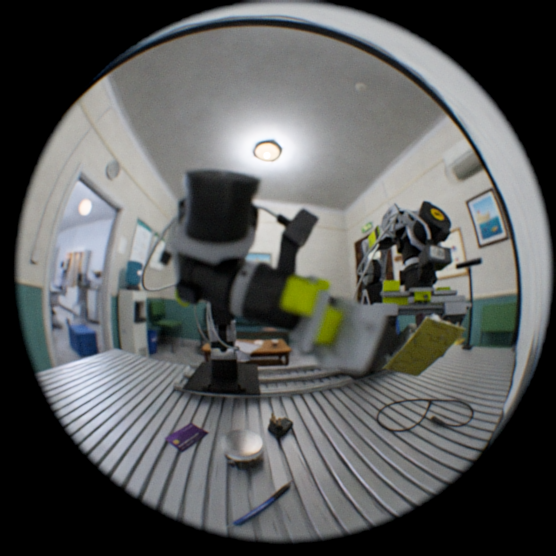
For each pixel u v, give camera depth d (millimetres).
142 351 1516
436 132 941
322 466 136
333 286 3410
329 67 675
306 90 1014
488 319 604
